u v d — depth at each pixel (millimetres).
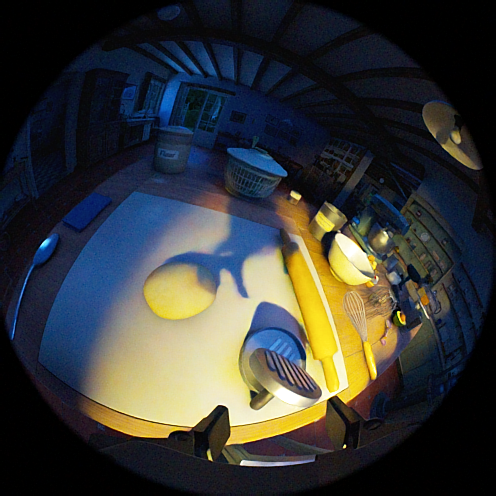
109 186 344
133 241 266
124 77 1075
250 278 321
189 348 183
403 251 2013
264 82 2572
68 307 120
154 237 296
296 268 338
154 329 180
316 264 454
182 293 195
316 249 522
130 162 2330
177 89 3099
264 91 3371
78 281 156
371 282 482
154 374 134
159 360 152
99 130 1449
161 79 2450
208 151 4587
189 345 186
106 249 224
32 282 81
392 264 754
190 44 954
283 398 98
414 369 737
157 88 2744
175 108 3200
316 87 1618
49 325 76
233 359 193
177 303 187
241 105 3834
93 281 174
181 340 187
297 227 585
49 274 120
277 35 529
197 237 346
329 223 526
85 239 209
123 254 237
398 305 427
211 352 191
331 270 461
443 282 989
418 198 1556
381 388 833
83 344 104
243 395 154
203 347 192
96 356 106
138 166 490
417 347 910
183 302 191
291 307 304
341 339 279
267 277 341
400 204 4813
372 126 1582
